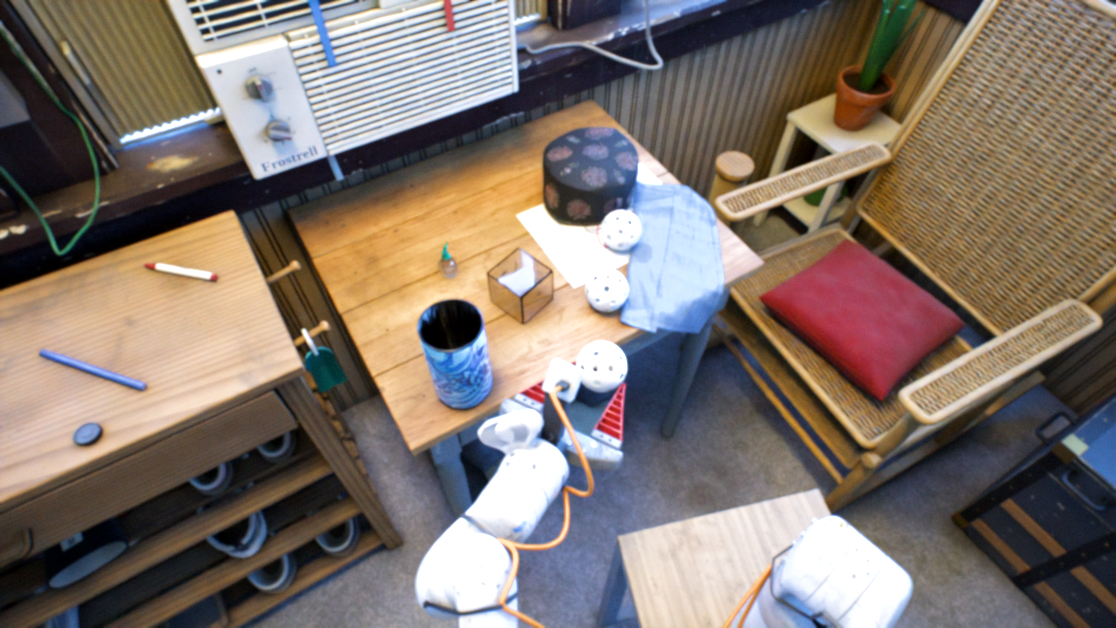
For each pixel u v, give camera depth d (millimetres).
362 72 982
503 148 1341
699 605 894
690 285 1125
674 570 921
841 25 1798
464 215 1219
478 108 1280
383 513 1387
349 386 1715
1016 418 1817
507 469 714
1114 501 1229
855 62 1960
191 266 998
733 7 1420
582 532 1593
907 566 1564
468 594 583
